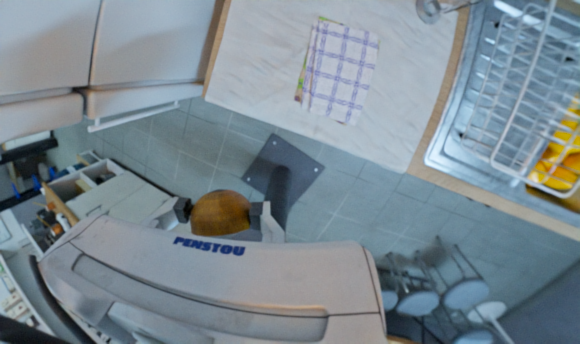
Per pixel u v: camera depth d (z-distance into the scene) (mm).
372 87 359
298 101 435
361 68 357
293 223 1411
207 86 524
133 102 388
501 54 190
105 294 70
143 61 373
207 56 623
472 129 250
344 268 67
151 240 109
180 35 451
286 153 1336
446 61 264
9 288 681
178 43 457
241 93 490
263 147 1398
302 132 444
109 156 2167
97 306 62
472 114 236
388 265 1089
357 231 1195
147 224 133
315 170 1259
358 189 1163
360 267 64
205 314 63
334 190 1241
